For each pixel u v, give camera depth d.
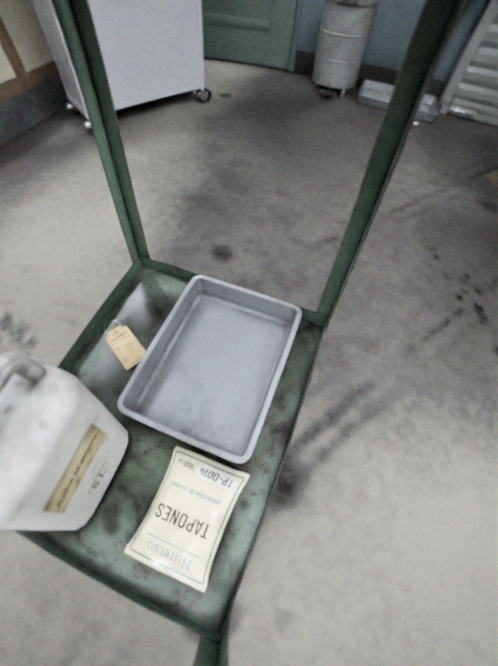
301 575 0.530
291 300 0.857
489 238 1.058
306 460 0.643
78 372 0.586
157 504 0.454
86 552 0.430
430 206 1.133
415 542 0.560
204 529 0.428
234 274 0.898
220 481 0.479
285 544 0.558
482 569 0.534
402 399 0.720
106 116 0.443
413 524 0.577
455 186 1.231
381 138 0.342
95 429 0.388
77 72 0.374
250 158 1.236
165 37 1.206
